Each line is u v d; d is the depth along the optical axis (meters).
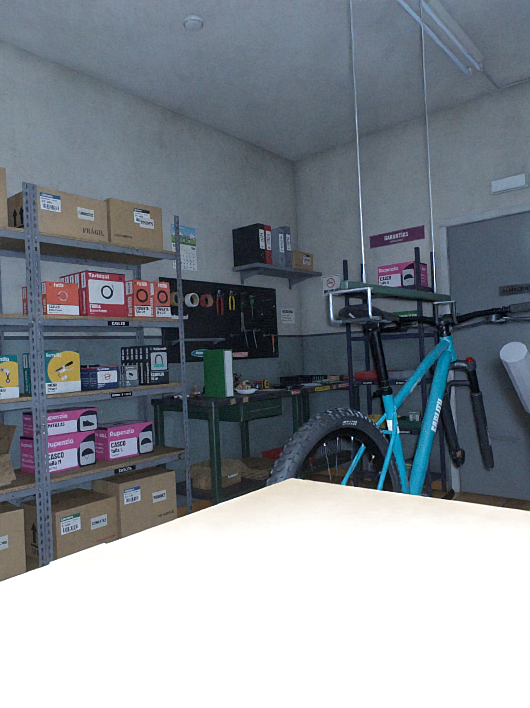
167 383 3.214
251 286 4.484
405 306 4.357
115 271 3.479
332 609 0.326
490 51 3.320
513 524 0.463
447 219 4.111
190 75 3.434
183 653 0.285
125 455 3.099
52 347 3.125
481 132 3.929
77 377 2.838
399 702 0.236
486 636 0.288
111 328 3.419
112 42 3.040
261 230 4.193
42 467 2.577
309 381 4.474
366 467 4.633
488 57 3.389
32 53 3.104
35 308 2.583
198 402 3.324
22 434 2.968
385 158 4.439
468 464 4.056
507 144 3.813
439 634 0.292
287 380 4.627
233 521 0.509
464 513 0.500
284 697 0.245
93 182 3.380
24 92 3.058
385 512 0.514
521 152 3.754
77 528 2.741
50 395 2.627
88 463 2.918
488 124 3.895
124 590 0.365
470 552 0.405
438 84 3.707
